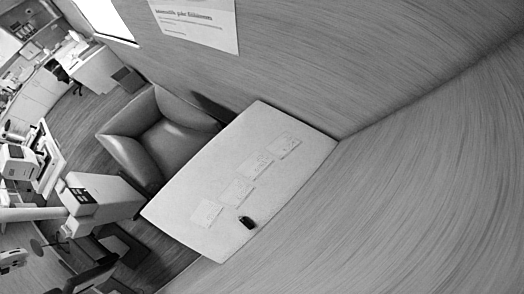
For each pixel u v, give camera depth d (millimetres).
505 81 82
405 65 295
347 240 222
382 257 139
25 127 1381
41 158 709
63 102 1870
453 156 157
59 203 1414
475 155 120
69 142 1685
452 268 55
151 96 1162
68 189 707
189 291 526
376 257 146
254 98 925
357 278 134
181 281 892
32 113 1421
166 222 684
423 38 201
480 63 138
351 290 120
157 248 1412
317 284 170
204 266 853
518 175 50
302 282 196
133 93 1933
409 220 156
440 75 251
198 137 1308
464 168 128
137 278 1235
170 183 740
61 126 1745
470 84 167
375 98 458
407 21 187
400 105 419
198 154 787
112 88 1946
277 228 541
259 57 566
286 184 766
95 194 944
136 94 1929
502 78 87
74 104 1863
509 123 76
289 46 445
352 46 335
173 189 733
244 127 836
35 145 805
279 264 305
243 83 823
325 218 346
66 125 1755
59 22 887
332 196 415
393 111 458
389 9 183
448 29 139
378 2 180
